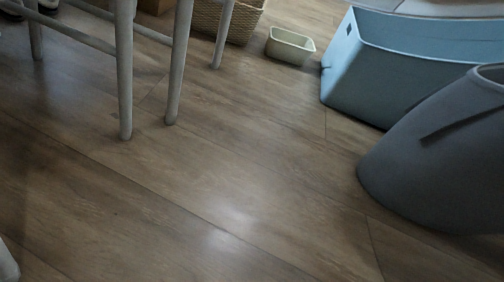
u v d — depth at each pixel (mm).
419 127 536
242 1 1116
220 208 533
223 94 806
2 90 660
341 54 832
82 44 867
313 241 514
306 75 978
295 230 525
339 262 493
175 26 524
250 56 1006
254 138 693
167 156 602
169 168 580
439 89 556
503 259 583
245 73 913
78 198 498
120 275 419
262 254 480
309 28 1330
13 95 654
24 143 562
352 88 792
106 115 660
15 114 613
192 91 791
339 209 578
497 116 474
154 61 870
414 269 520
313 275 467
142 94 741
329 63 933
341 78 792
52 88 696
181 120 693
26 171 518
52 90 691
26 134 579
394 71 722
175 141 638
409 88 732
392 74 728
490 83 481
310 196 591
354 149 731
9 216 452
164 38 555
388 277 497
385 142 599
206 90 806
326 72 926
